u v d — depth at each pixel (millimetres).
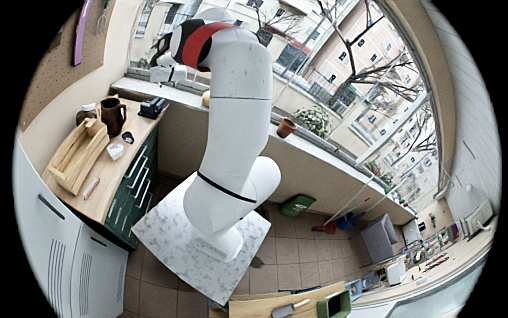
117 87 611
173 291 885
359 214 2201
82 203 303
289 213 1940
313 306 614
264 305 540
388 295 934
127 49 534
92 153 375
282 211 1932
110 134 493
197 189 246
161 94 764
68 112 290
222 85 197
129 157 529
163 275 930
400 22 312
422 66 509
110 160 464
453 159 1231
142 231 430
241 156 243
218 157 244
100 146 423
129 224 697
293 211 1901
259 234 670
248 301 528
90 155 366
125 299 596
